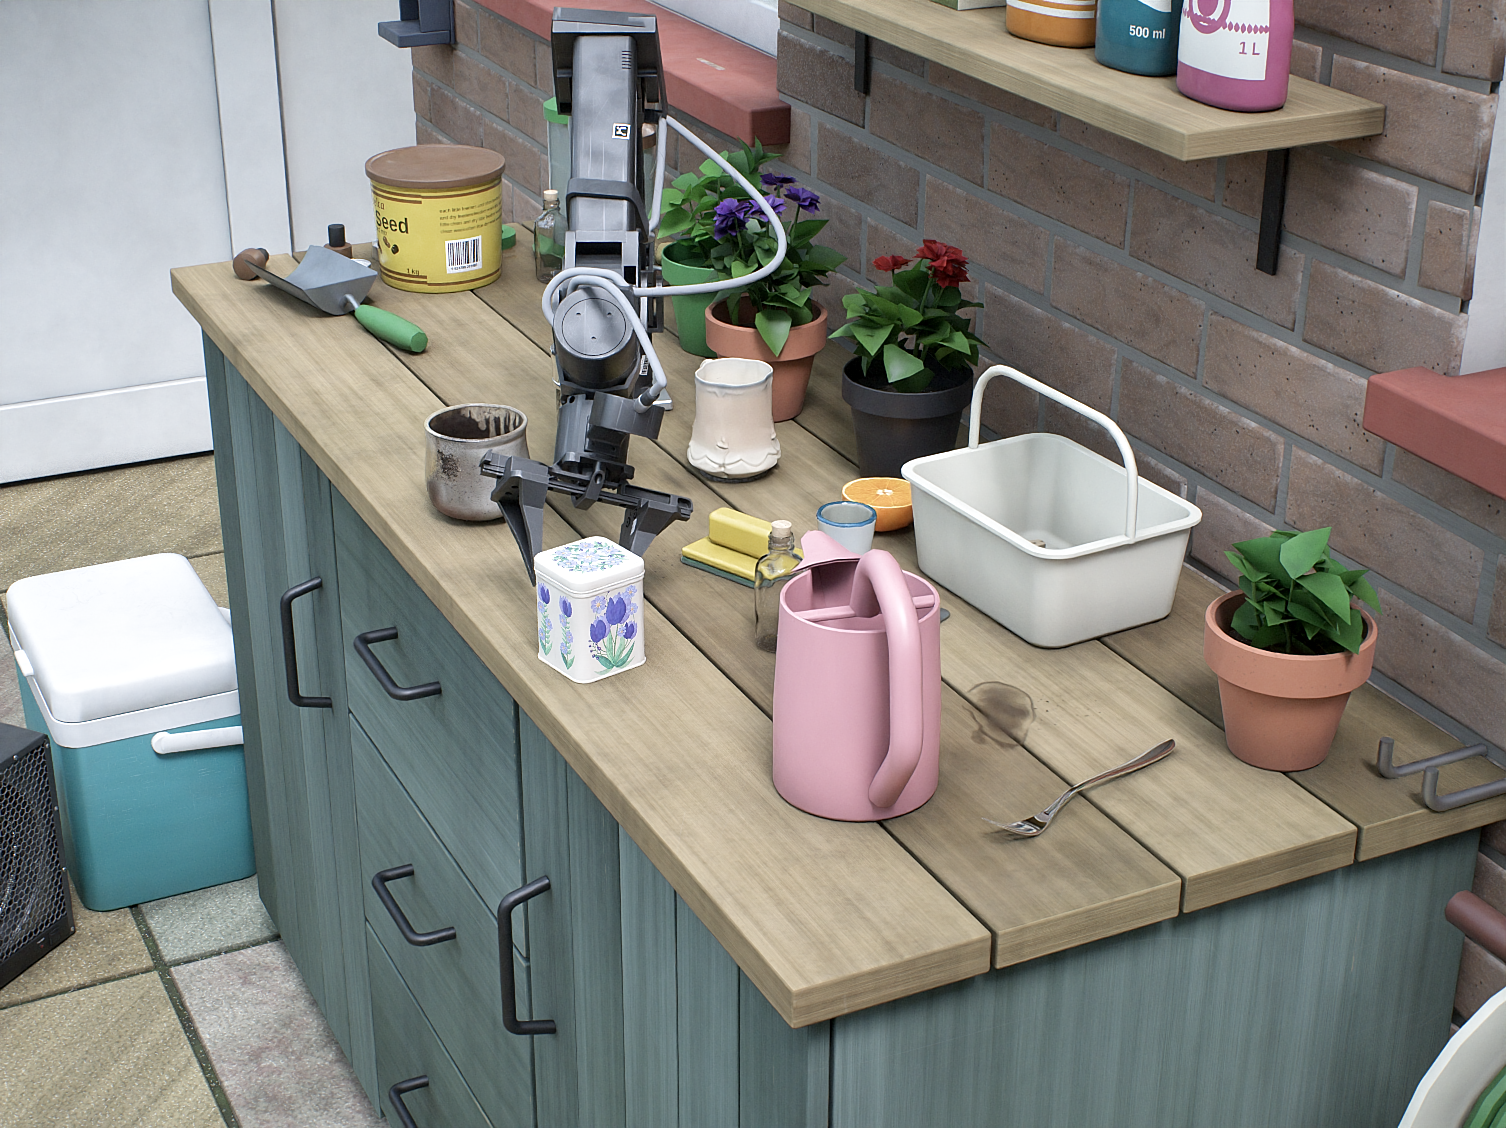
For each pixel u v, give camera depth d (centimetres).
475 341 242.3
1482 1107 135.9
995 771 161.5
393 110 446.3
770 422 207.5
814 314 222.6
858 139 231.7
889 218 229.0
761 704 170.6
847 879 148.9
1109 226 194.5
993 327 214.5
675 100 258.1
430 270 255.2
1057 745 164.9
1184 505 181.1
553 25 191.3
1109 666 175.9
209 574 402.2
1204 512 189.8
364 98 442.9
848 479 208.9
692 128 266.5
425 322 247.8
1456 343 159.8
